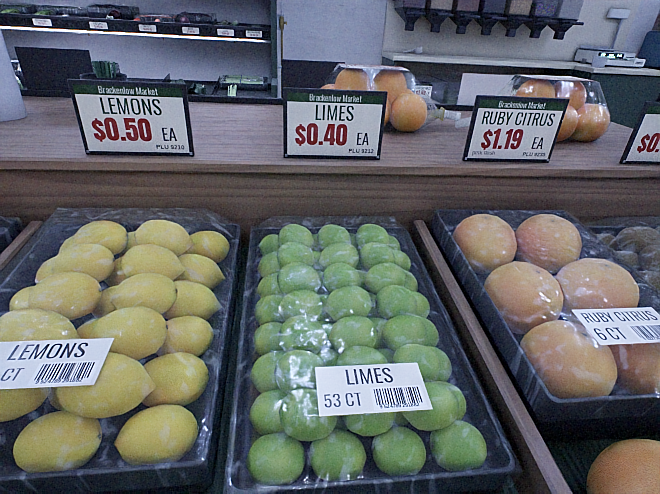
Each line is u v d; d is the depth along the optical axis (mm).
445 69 3573
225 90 2997
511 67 3628
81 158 566
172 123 571
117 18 2766
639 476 319
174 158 586
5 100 706
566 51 3612
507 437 401
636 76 3201
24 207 603
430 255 603
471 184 668
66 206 610
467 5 3066
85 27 2686
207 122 788
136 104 553
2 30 3052
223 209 641
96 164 569
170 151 590
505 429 404
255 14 3184
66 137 649
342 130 603
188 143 588
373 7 3316
